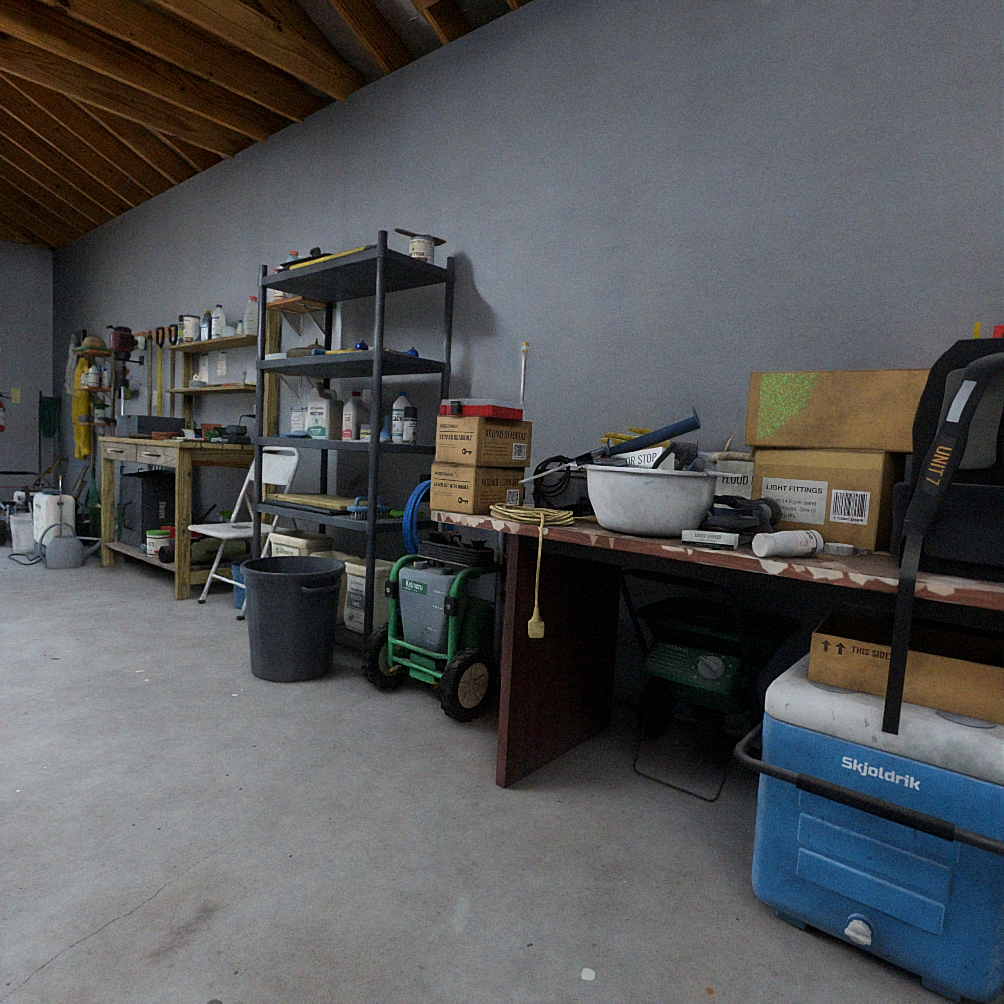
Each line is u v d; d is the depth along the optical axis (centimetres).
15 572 394.3
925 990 111.2
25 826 144.0
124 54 324.0
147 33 295.8
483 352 280.3
